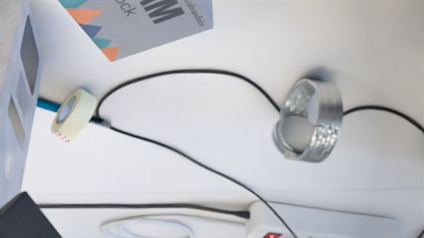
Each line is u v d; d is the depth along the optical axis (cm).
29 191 78.7
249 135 60.1
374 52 46.8
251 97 54.1
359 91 51.6
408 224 77.1
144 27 36.9
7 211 7.3
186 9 35.1
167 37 37.6
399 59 47.3
